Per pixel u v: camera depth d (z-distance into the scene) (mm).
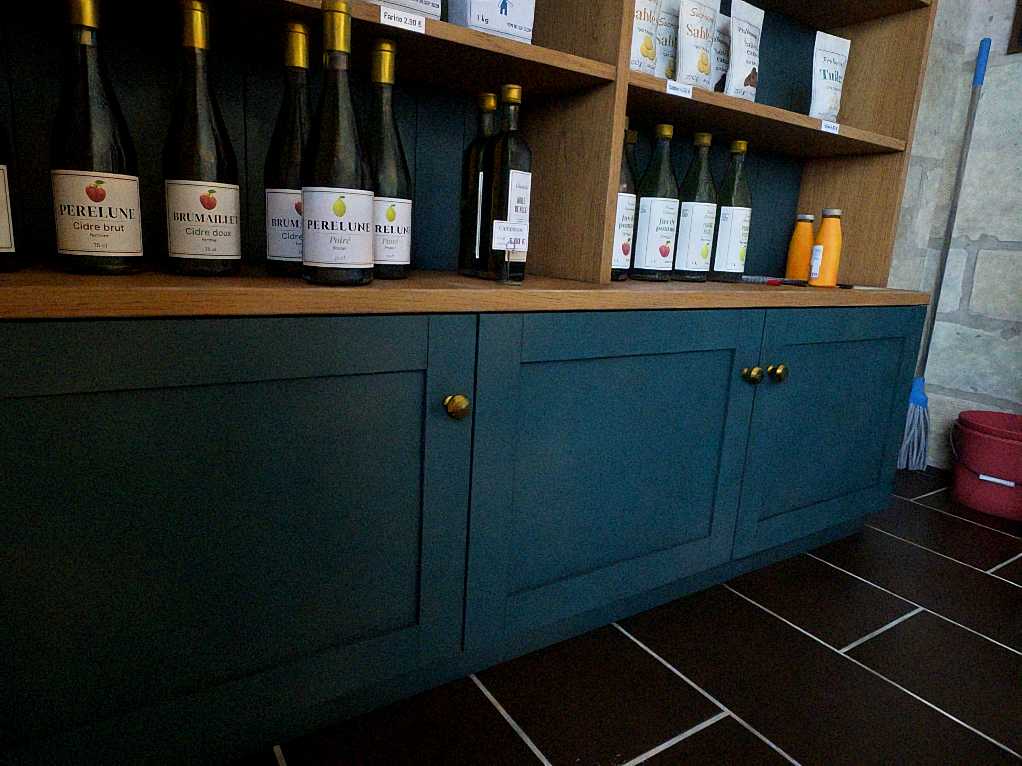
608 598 1110
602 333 976
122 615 695
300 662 814
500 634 990
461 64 976
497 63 958
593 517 1060
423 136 1131
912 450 2197
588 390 995
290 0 747
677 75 1162
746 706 1002
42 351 601
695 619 1228
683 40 1153
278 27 846
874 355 1442
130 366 643
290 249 827
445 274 1094
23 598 641
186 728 751
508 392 903
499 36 898
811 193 1711
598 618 1178
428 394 834
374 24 810
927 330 2116
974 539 1660
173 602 721
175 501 700
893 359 1493
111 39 866
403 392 823
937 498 1933
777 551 1465
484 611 963
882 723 983
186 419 689
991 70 2017
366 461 815
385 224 880
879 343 1443
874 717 995
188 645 740
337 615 838
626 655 1109
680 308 1056
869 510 1567
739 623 1224
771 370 1218
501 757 876
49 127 850
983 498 1835
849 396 1421
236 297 681
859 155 1600
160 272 804
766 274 1734
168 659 731
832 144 1482
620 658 1100
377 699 947
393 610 884
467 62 962
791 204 1728
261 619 782
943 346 2182
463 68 999
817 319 1278
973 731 978
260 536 760
